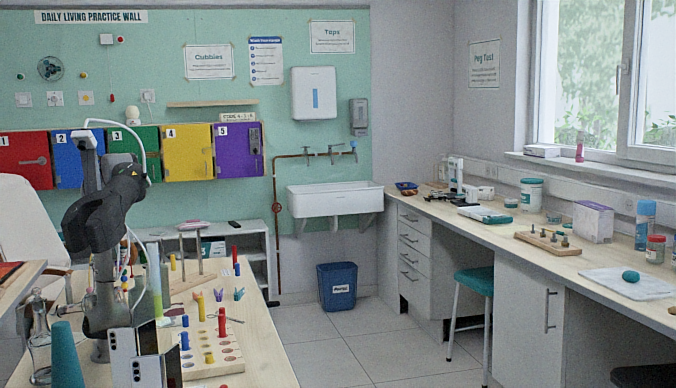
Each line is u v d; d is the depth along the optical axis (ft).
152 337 4.856
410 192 12.041
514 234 8.638
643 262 7.241
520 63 11.066
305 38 12.579
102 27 11.648
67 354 4.677
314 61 12.707
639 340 7.393
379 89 13.242
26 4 11.366
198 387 4.761
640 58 8.537
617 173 8.457
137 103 12.041
